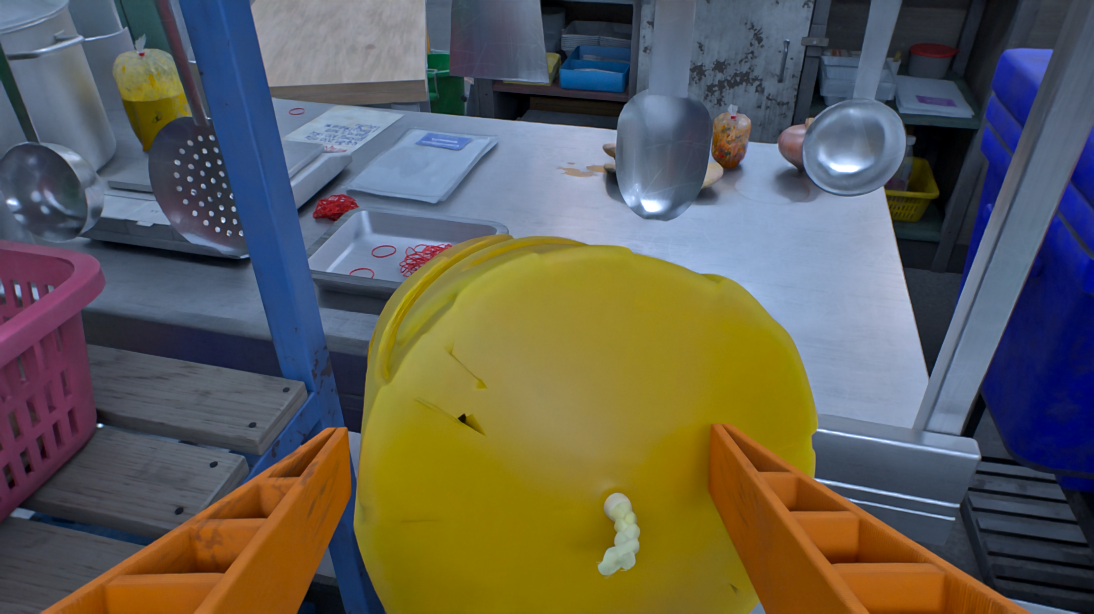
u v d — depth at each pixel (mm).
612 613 151
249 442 465
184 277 801
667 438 146
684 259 825
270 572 102
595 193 960
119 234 841
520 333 146
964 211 2162
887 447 530
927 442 526
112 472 442
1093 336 893
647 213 540
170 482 435
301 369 513
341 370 629
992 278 464
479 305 147
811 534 107
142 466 446
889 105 2141
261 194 437
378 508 147
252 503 117
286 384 505
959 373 506
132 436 466
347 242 837
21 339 374
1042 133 412
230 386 504
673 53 482
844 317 734
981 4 2273
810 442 168
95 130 1010
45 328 387
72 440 440
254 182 434
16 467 405
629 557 121
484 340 145
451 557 146
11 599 375
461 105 2949
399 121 1170
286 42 1705
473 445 143
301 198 917
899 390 646
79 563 391
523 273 149
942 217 2361
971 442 526
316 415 527
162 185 680
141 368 520
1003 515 1534
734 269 808
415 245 846
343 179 998
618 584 148
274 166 438
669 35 476
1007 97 1077
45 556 395
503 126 1150
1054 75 402
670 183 534
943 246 2234
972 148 2064
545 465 142
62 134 954
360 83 1478
